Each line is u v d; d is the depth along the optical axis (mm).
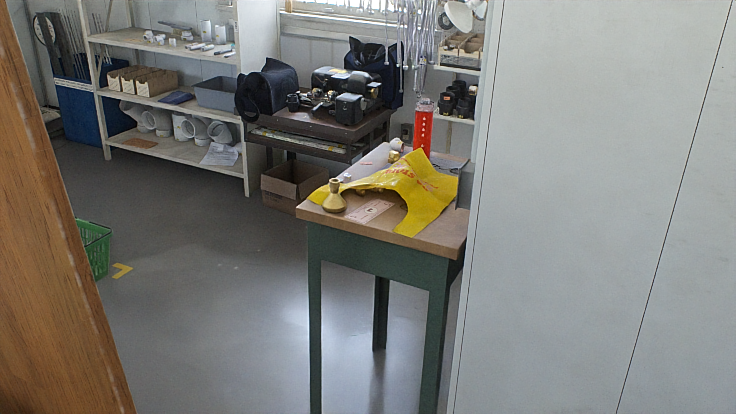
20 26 4665
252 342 2576
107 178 4003
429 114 1960
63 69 4318
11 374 784
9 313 697
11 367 773
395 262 1686
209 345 2551
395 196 1808
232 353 2511
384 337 2539
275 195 3619
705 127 1186
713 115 1172
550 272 1454
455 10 1638
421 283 1674
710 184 1222
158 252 3198
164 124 4243
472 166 1507
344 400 2293
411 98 3552
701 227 1261
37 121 514
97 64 4293
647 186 1277
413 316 2767
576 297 1449
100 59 4052
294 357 2499
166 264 3097
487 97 1355
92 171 4096
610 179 1306
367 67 3362
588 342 1482
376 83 3240
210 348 2535
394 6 3179
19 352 738
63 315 639
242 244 3295
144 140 4209
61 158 4279
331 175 4022
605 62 1220
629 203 1308
